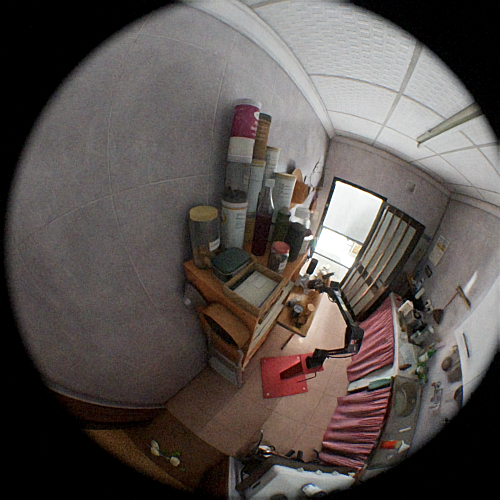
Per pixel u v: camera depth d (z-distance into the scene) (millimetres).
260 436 588
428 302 934
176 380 775
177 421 550
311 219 2424
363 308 1781
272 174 624
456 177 418
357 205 2355
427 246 1336
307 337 1750
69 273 141
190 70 172
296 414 834
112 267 273
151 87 139
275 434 614
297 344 1652
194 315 728
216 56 176
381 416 299
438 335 533
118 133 155
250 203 601
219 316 414
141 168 258
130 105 133
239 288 469
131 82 88
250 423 727
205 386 1024
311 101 732
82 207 153
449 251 799
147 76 106
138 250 343
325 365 1380
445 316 558
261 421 758
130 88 99
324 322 1979
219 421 695
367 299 1766
